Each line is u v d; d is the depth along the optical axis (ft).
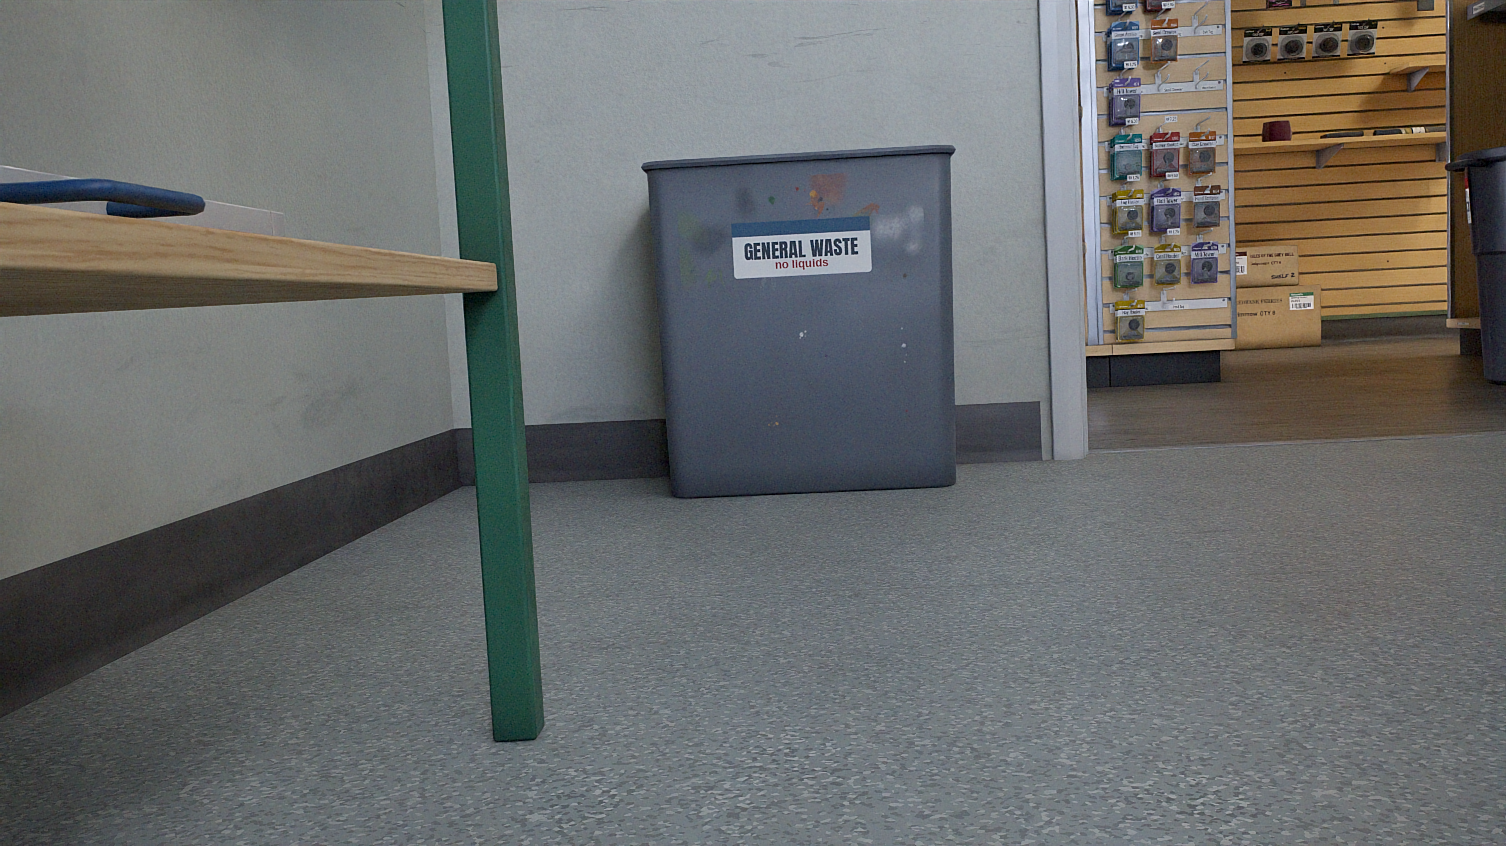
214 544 4.679
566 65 7.546
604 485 7.463
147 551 4.222
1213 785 2.526
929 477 6.675
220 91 4.922
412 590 4.779
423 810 2.606
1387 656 3.322
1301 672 3.224
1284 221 19.708
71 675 3.745
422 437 7.163
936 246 6.554
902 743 2.856
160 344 4.392
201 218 1.878
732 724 3.047
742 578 4.692
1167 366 12.958
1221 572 4.389
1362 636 3.519
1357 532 4.957
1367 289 19.692
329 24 6.066
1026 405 7.572
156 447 4.335
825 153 6.508
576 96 7.559
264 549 5.086
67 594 3.773
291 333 5.473
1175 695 3.094
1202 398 11.178
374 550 5.680
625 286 7.641
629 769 2.781
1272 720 2.882
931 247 6.554
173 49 4.575
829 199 6.552
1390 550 4.602
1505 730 2.745
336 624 4.291
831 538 5.402
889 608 4.118
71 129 3.927
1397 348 17.291
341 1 6.235
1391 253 19.628
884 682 3.321
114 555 4.028
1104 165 12.729
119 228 1.350
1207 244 12.484
